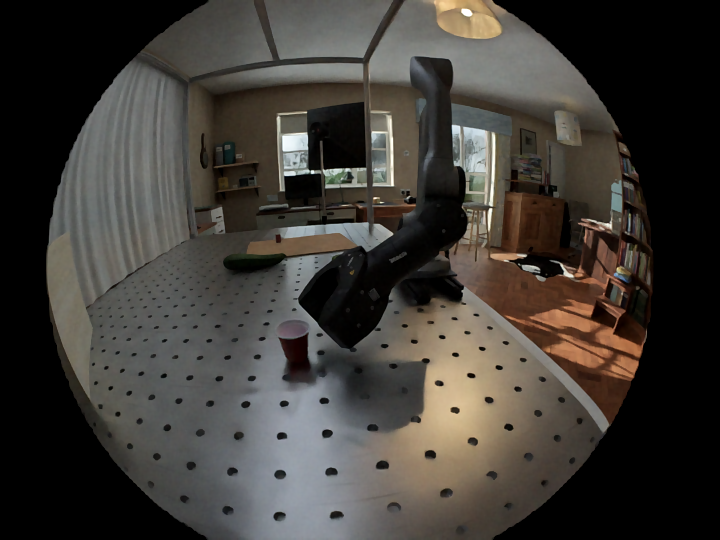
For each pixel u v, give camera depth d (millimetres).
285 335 389
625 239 1564
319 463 215
